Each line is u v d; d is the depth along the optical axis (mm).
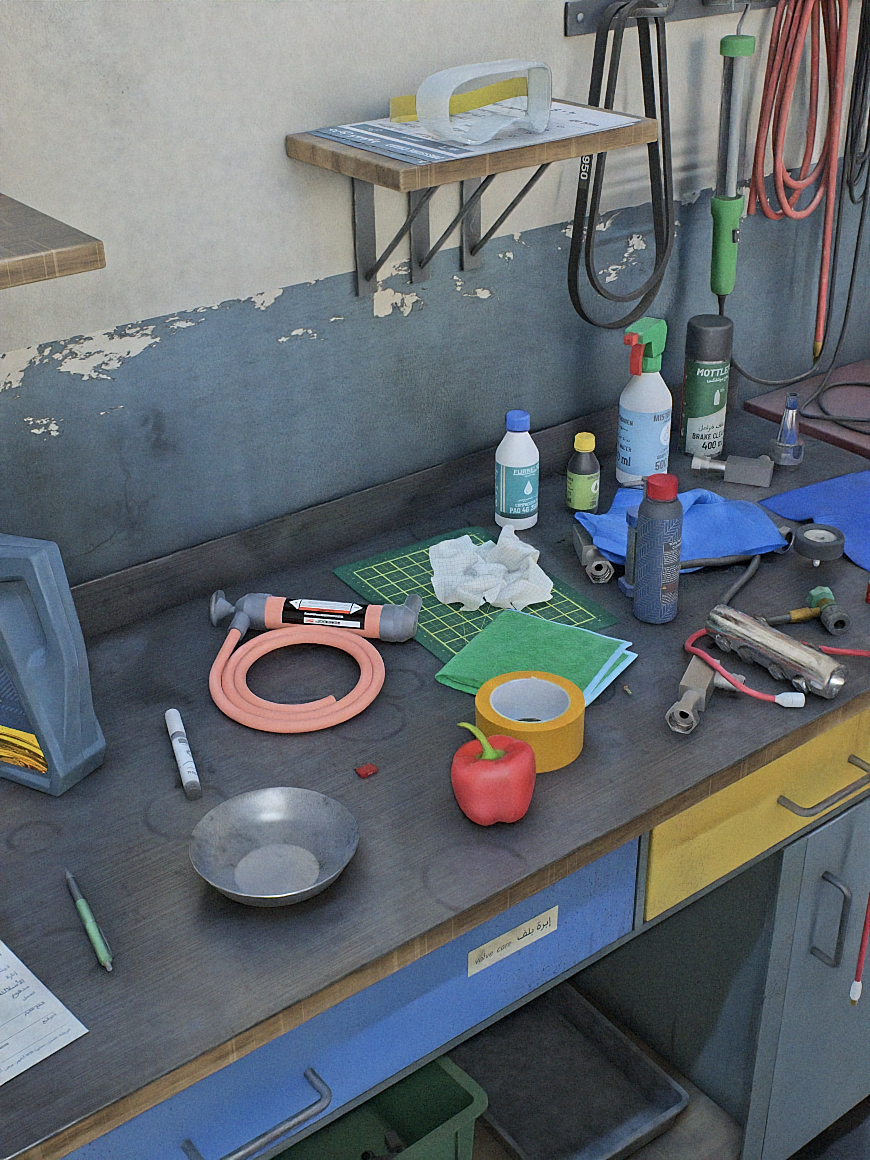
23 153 1389
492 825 1327
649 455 1926
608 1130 1878
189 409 1617
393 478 1847
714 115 1951
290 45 1519
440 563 1723
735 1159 1844
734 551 1751
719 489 1950
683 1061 1953
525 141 1492
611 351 2007
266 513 1742
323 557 1797
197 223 1533
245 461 1693
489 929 1303
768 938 1717
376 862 1284
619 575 1742
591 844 1319
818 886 1680
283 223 1599
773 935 1653
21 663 1319
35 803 1367
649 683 1532
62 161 1415
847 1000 1857
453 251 1763
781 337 2231
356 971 1180
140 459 1603
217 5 1452
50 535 1570
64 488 1558
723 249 1948
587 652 1571
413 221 1580
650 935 1922
